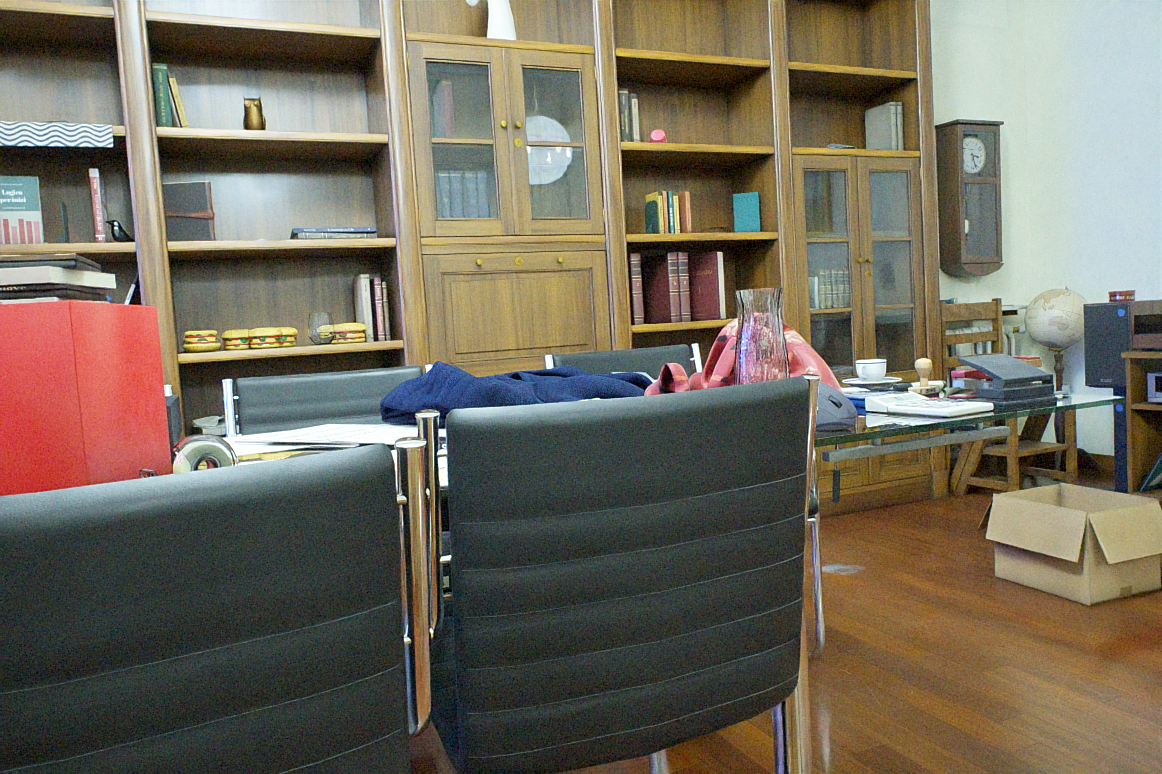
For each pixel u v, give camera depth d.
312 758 0.633
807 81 3.882
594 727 0.990
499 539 0.916
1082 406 1.368
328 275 3.252
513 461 0.903
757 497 1.030
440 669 1.197
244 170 3.121
